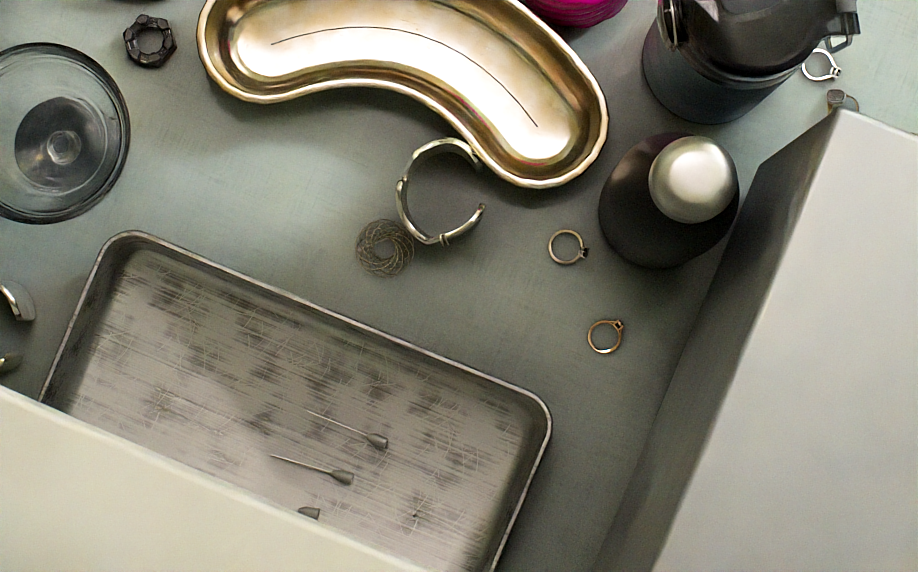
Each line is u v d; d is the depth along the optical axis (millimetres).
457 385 1372
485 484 1363
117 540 752
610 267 1386
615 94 1402
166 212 1387
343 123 1397
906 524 1041
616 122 1400
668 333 1380
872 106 1404
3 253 1381
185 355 1373
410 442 1367
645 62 1371
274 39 1403
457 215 1390
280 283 1381
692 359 1273
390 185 1392
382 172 1393
